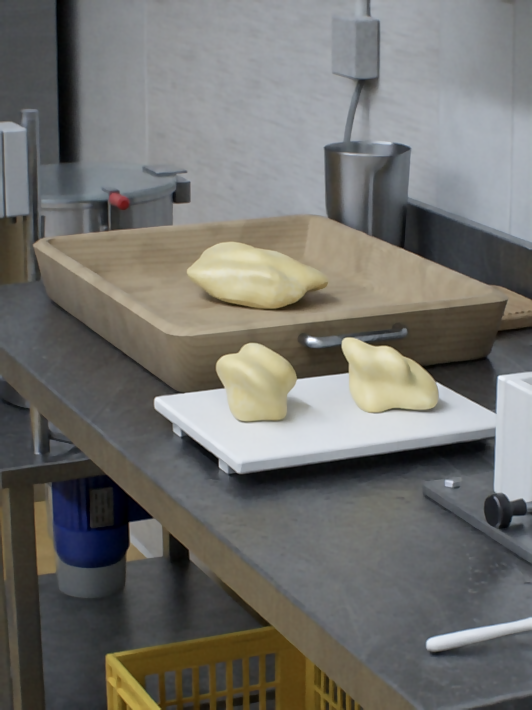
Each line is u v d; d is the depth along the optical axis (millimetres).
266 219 2473
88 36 3966
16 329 2218
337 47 2766
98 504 3025
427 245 2525
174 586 3353
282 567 1498
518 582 1468
